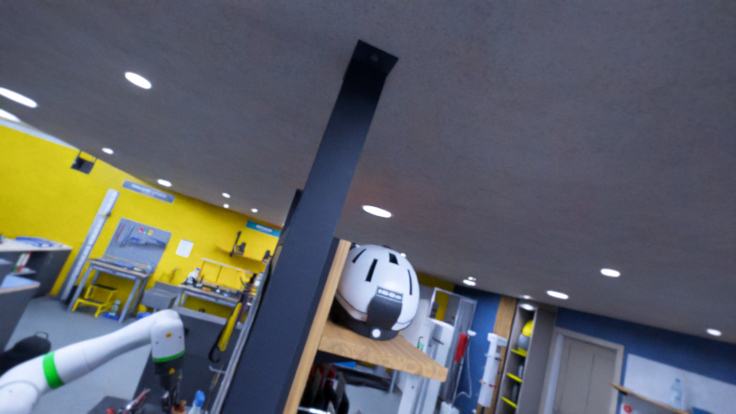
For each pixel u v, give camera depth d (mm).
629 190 852
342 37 622
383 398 5789
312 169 613
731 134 558
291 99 942
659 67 476
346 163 632
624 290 2149
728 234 921
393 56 626
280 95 938
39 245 4945
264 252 6551
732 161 623
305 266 587
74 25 910
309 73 779
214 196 4655
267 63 794
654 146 651
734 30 396
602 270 1776
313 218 602
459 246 2453
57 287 5615
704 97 503
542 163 854
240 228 6494
